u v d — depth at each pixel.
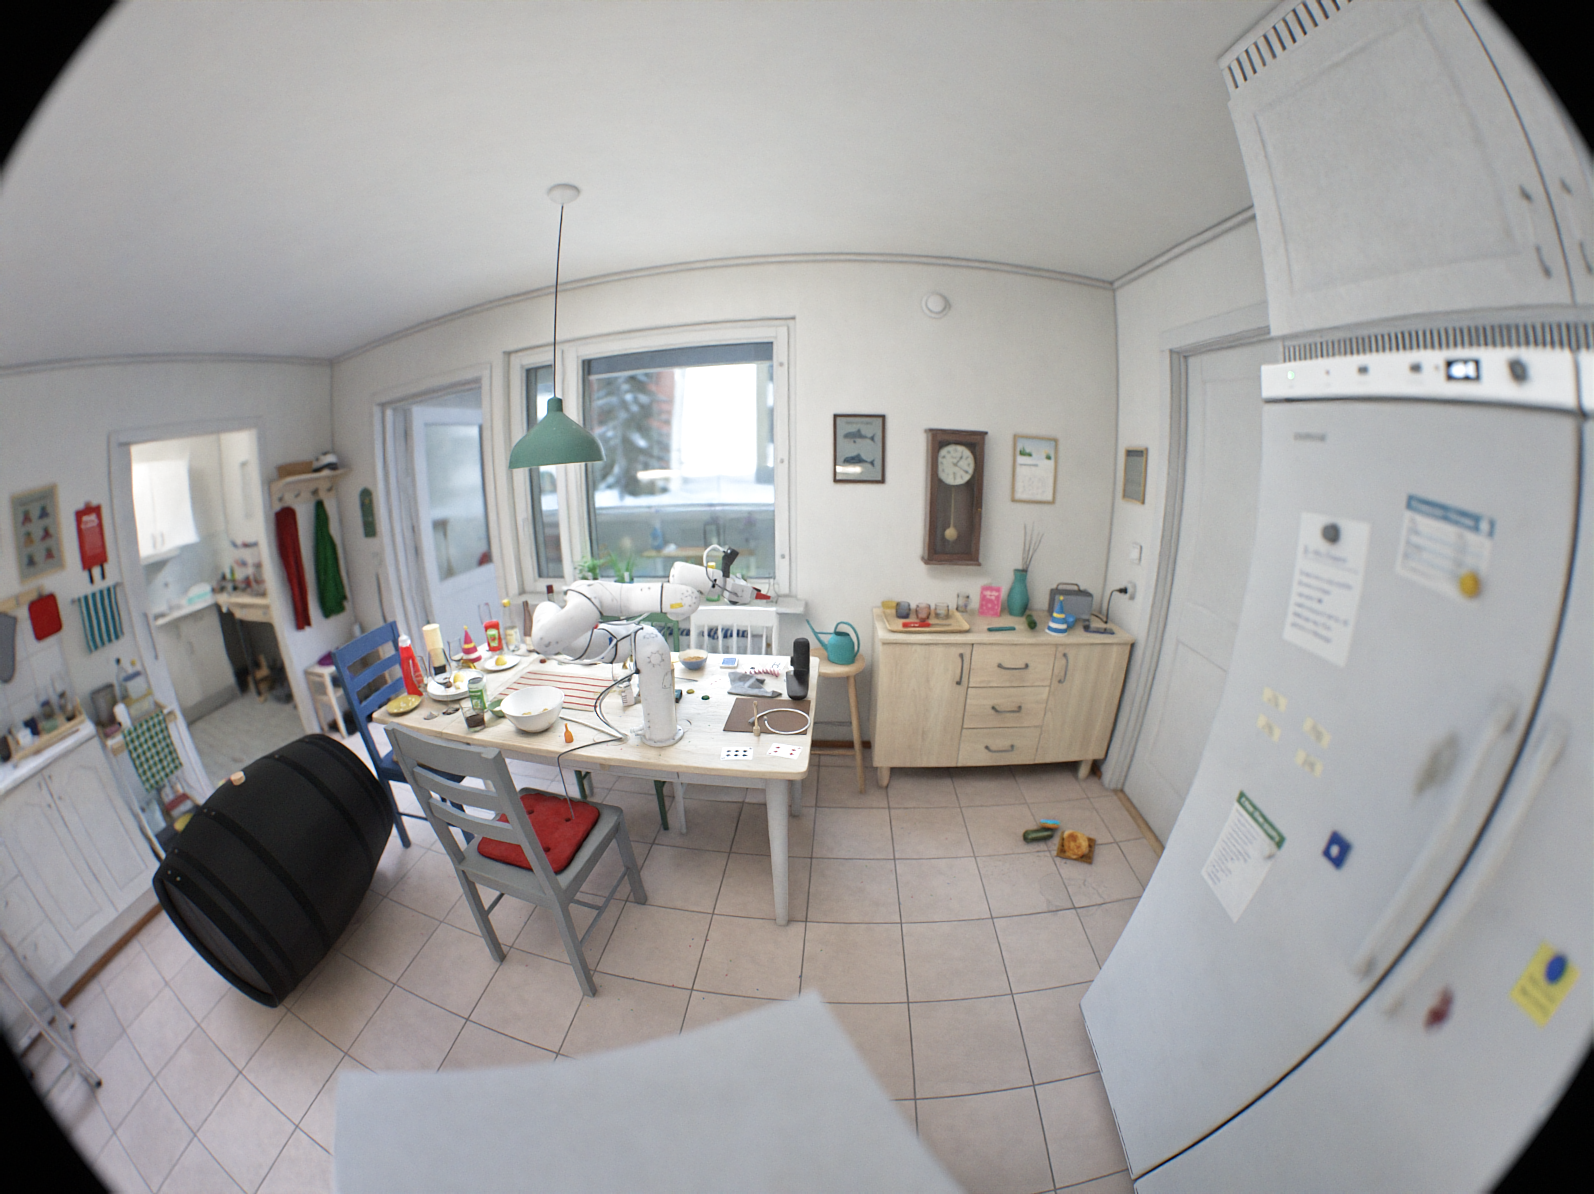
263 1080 0.438
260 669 2.814
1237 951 0.543
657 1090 0.357
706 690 1.741
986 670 2.088
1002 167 1.136
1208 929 0.642
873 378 2.187
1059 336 2.043
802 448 2.302
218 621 2.405
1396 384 0.309
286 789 1.034
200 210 0.433
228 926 0.583
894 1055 1.048
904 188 1.362
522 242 1.548
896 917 1.576
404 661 1.521
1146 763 1.953
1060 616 2.054
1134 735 2.050
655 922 1.538
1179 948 0.709
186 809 1.099
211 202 0.442
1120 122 0.757
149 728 0.845
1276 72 0.277
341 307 1.571
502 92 0.665
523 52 0.553
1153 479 1.860
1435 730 0.269
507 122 0.789
